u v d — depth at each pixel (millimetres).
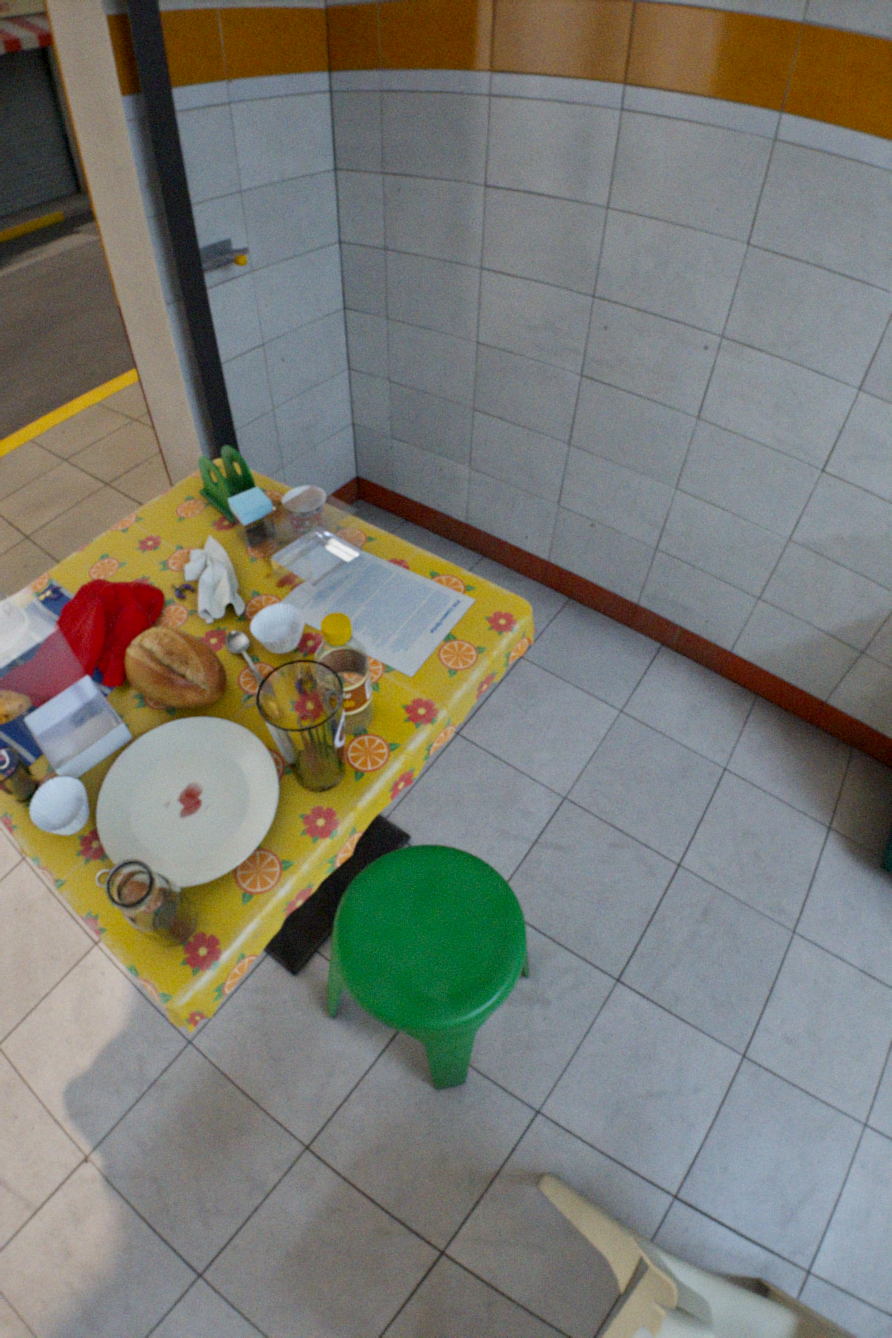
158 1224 926
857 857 1417
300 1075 1129
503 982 853
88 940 1278
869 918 1314
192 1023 590
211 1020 1189
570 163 1107
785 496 1325
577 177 1121
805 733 1660
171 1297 842
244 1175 999
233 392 1570
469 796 1542
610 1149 1038
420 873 963
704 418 1330
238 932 609
